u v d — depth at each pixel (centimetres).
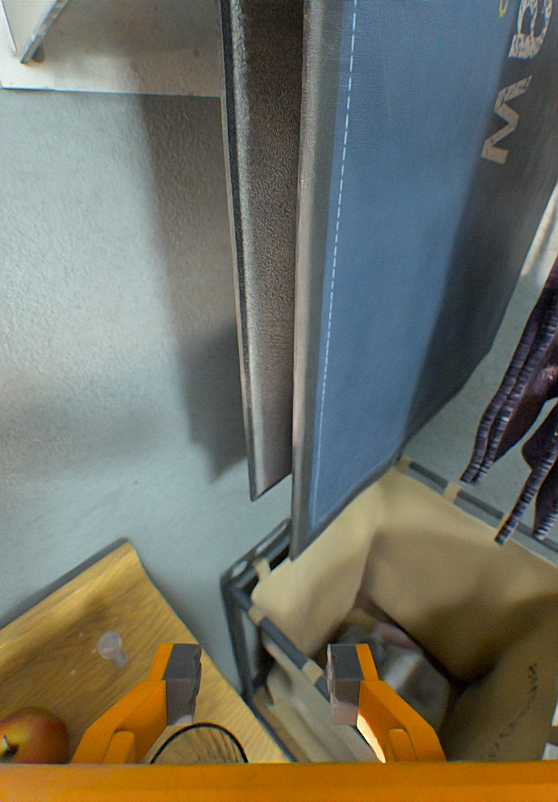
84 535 36.9
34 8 16.5
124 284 29.3
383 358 28.1
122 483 37.7
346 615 109.0
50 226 24.1
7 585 33.0
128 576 39.6
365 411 30.1
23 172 22.0
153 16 23.3
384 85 15.9
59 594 35.0
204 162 29.7
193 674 12.5
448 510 76.5
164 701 12.1
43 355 27.1
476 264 35.4
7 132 20.8
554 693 57.4
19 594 34.3
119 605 39.0
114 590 39.0
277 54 16.5
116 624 37.6
